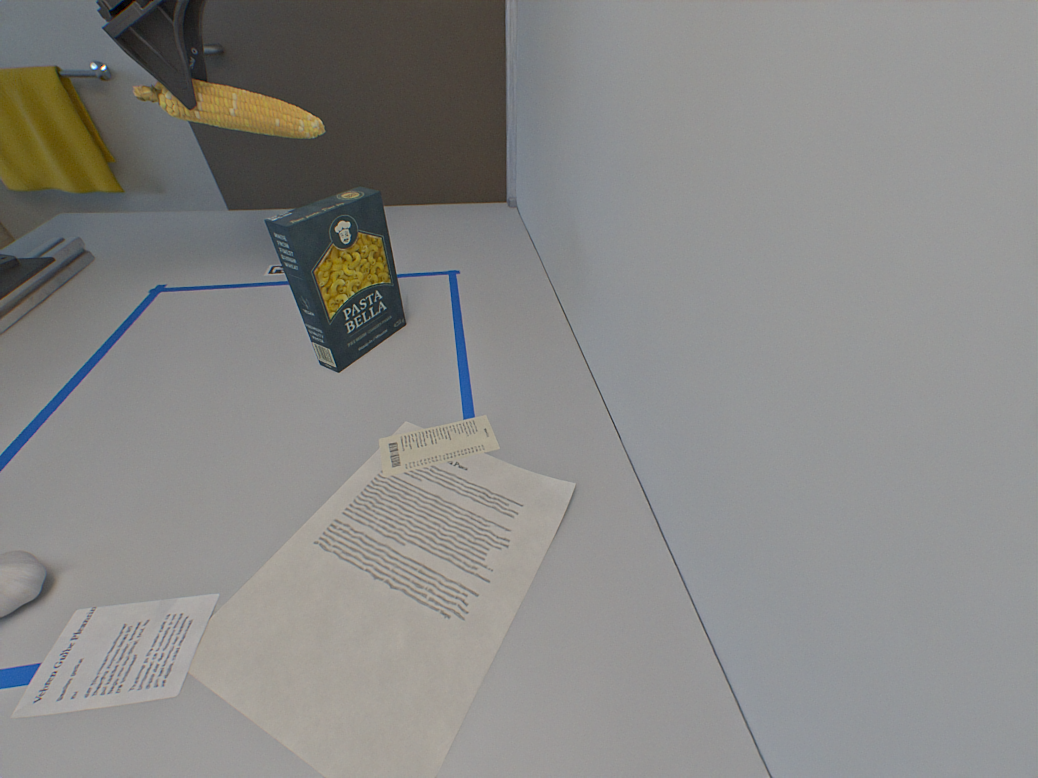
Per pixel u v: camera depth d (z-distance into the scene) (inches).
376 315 23.06
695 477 13.30
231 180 55.69
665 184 13.24
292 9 45.20
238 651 12.71
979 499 5.91
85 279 28.16
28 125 50.78
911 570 6.92
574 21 19.83
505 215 39.01
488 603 13.96
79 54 50.05
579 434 19.59
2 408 19.58
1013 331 5.37
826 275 7.89
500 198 59.36
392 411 20.26
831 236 7.71
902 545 7.02
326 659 12.64
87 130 52.20
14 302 24.68
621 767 11.11
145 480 17.00
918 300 6.39
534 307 27.49
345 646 12.90
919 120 6.16
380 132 53.09
